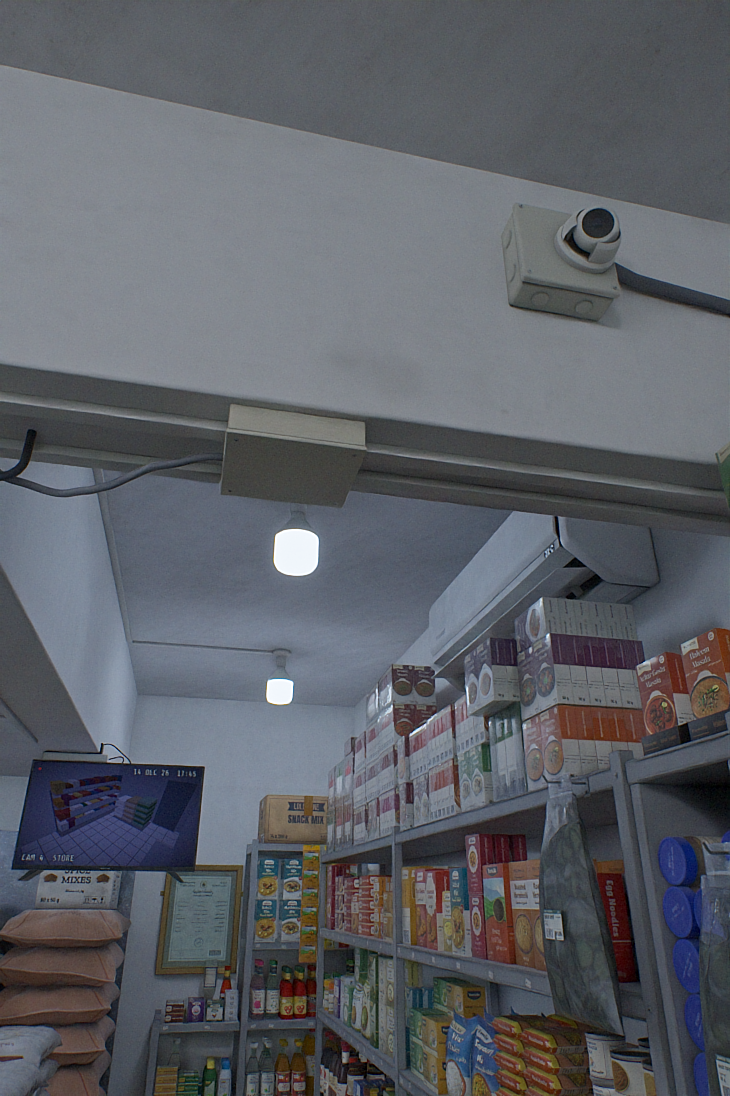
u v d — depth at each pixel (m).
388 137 1.150
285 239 1.031
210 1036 3.653
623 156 1.177
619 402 1.042
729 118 1.120
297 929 3.637
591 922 1.051
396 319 1.013
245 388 0.905
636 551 1.603
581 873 1.090
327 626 3.204
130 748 4.148
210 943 3.819
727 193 1.238
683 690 1.059
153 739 4.197
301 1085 3.351
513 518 1.876
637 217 1.242
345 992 2.781
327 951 3.934
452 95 1.089
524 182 1.213
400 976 2.114
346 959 3.699
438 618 2.388
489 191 1.181
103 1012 2.969
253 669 3.806
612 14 0.989
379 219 1.093
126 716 3.745
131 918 3.794
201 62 1.048
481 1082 1.557
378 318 1.006
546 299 1.057
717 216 1.280
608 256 1.037
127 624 3.149
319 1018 3.103
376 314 1.008
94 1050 2.898
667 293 1.146
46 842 2.633
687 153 1.172
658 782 1.070
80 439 0.983
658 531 1.616
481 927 1.619
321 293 1.002
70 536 1.809
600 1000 0.999
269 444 0.912
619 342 1.097
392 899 2.290
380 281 1.038
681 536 1.535
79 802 2.713
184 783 2.824
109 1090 3.472
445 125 1.131
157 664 3.732
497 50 1.031
